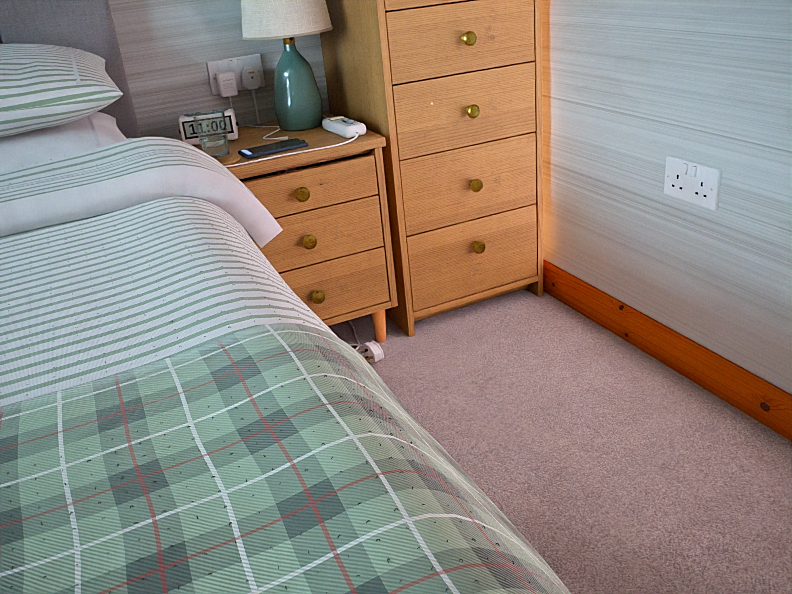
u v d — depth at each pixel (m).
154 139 1.278
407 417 0.636
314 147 1.638
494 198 1.890
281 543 0.429
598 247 1.847
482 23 1.692
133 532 0.450
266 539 0.434
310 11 1.662
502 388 1.676
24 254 0.969
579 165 1.829
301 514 0.447
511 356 1.799
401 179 1.754
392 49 1.622
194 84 1.878
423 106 1.707
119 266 0.891
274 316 0.726
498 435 1.519
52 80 1.255
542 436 1.502
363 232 1.745
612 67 1.622
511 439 1.503
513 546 0.453
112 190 1.084
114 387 0.610
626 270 1.769
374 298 1.827
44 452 0.535
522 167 1.891
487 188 1.869
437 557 0.403
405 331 1.950
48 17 1.611
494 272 1.980
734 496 1.292
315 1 1.670
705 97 1.405
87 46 1.667
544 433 1.511
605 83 1.658
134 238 0.975
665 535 1.226
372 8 1.593
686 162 1.484
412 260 1.853
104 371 0.659
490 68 1.758
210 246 0.908
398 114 1.687
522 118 1.836
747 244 1.407
